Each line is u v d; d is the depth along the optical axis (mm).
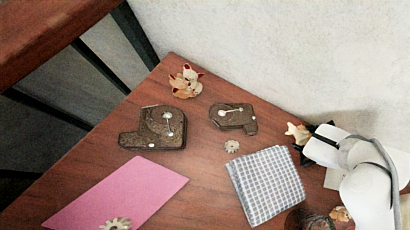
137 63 609
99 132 409
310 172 595
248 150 521
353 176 281
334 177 631
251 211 427
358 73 379
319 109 541
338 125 597
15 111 1294
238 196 482
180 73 447
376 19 283
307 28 325
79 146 395
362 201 254
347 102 473
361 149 345
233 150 490
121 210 392
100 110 1265
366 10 277
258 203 440
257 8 324
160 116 423
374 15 280
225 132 505
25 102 343
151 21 431
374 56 336
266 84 505
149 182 416
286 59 401
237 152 507
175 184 432
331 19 301
